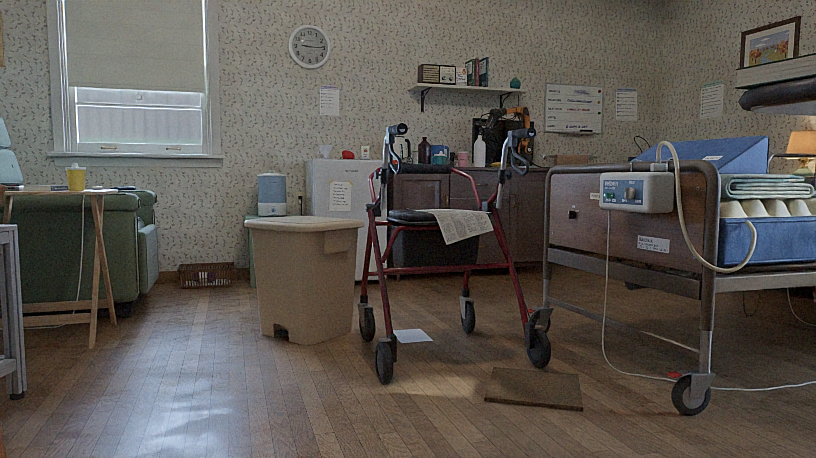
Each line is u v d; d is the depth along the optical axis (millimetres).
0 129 3010
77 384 1958
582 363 2200
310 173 3781
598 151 4791
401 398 1844
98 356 2266
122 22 3648
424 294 3503
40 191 2272
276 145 3996
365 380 2007
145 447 1502
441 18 4276
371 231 2189
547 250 2532
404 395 1869
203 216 3892
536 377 1999
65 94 3593
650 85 4889
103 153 3608
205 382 1982
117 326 2724
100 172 3679
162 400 1820
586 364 2189
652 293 3559
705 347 1698
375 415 1711
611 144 4823
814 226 1809
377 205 2202
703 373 1700
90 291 2748
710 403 1811
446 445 1520
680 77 4693
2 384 1956
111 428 1616
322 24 4018
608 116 4790
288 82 3983
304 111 4033
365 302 2495
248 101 3914
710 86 4402
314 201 3633
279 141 4000
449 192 3932
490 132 4010
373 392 1894
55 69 3538
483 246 3991
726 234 1705
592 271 2214
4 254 1780
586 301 3319
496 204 2306
